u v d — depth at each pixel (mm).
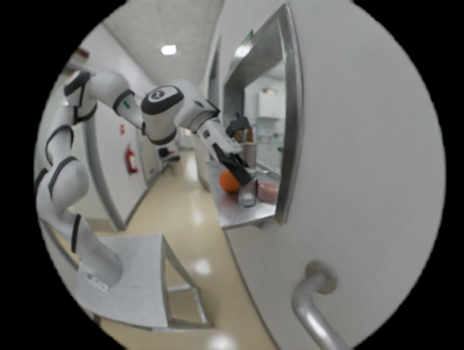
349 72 68
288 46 130
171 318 134
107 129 865
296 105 168
